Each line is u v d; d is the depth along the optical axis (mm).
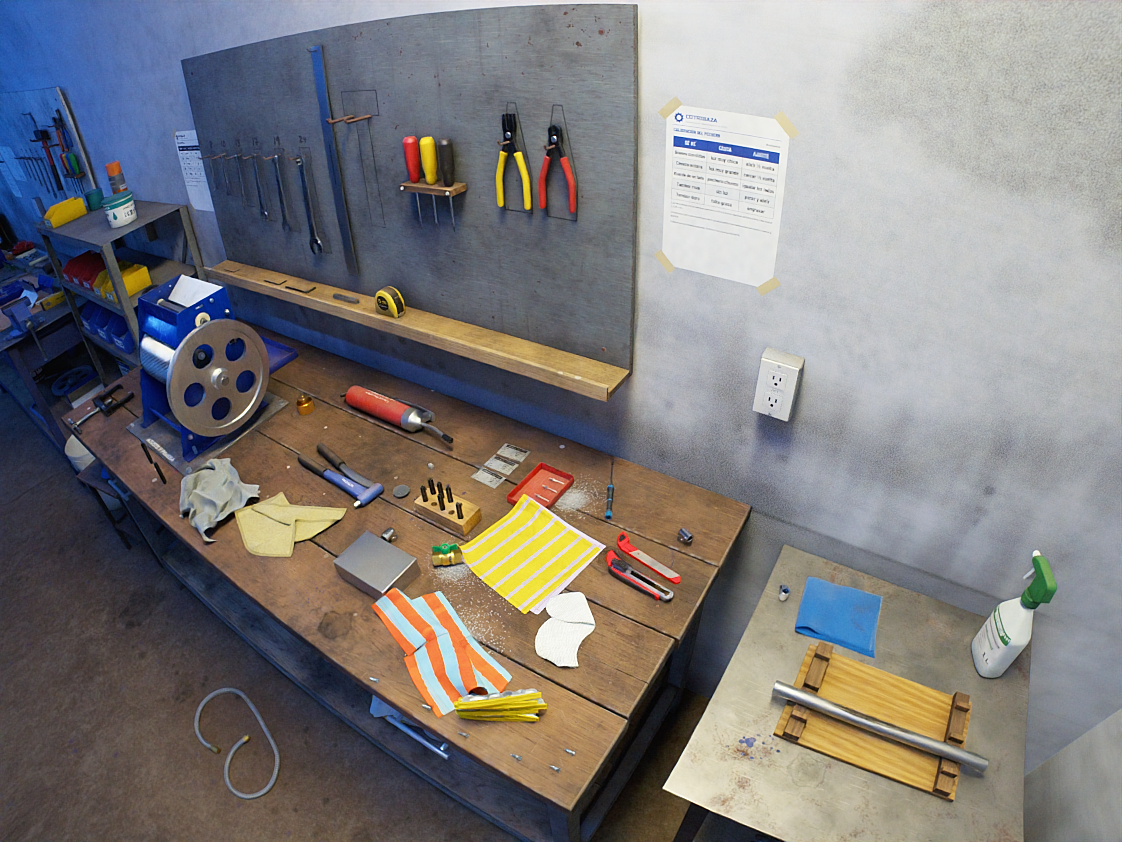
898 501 1127
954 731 910
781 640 1144
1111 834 957
